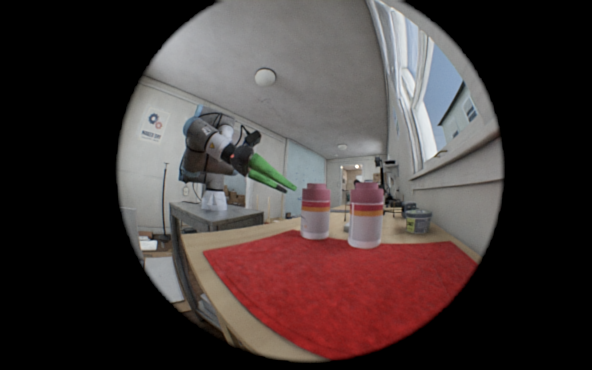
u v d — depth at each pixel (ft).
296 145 13.517
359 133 10.683
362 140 12.159
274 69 4.494
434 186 1.379
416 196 2.489
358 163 17.806
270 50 3.481
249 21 2.100
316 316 0.245
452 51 0.334
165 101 3.566
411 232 0.954
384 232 1.115
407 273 0.396
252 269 0.492
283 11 1.949
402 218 1.609
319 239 1.012
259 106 7.241
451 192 0.932
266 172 0.840
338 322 0.213
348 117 8.345
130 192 2.167
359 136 11.299
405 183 3.944
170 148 4.217
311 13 2.065
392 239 0.899
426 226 0.867
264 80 4.600
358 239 0.803
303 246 0.859
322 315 0.249
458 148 0.640
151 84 2.520
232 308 0.226
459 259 0.303
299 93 6.206
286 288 0.390
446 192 1.056
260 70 4.359
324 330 0.185
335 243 0.921
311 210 1.042
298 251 0.770
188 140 0.755
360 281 0.423
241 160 0.753
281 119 8.965
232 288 0.320
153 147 3.362
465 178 0.634
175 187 4.426
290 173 12.451
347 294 0.349
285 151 12.287
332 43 3.204
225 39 2.533
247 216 1.507
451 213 0.881
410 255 0.555
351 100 6.512
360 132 10.471
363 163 17.483
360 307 0.267
